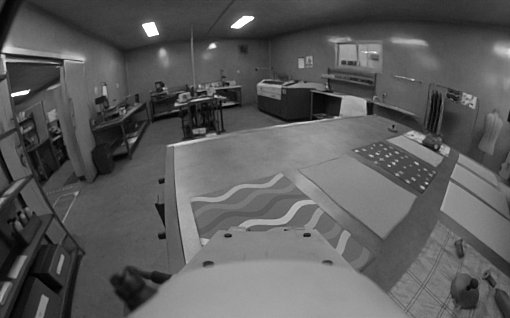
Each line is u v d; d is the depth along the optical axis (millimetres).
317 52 4421
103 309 627
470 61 907
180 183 571
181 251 335
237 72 6627
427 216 335
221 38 5778
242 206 470
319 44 4229
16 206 451
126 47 3997
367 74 3161
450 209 320
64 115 1675
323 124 1130
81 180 2215
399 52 2230
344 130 1023
